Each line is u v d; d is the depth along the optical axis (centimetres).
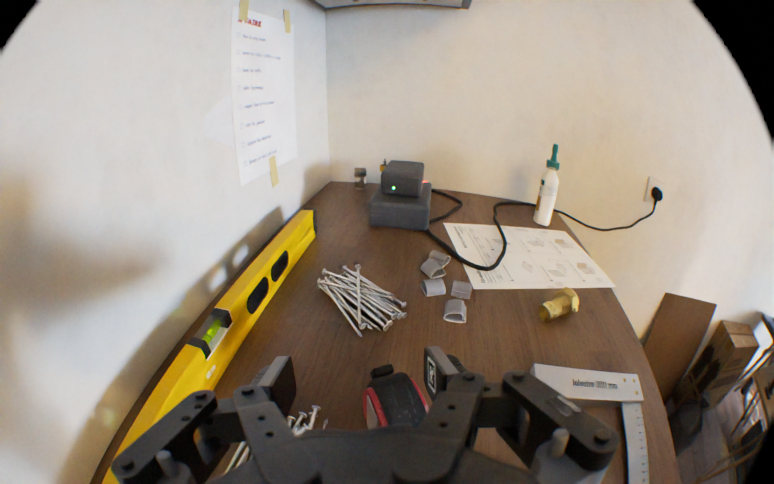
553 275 41.9
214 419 9.2
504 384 9.6
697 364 75.0
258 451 5.6
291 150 54.6
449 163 70.3
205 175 32.8
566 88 49.3
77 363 16.2
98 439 16.9
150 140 22.3
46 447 9.5
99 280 19.3
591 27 34.4
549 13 37.5
